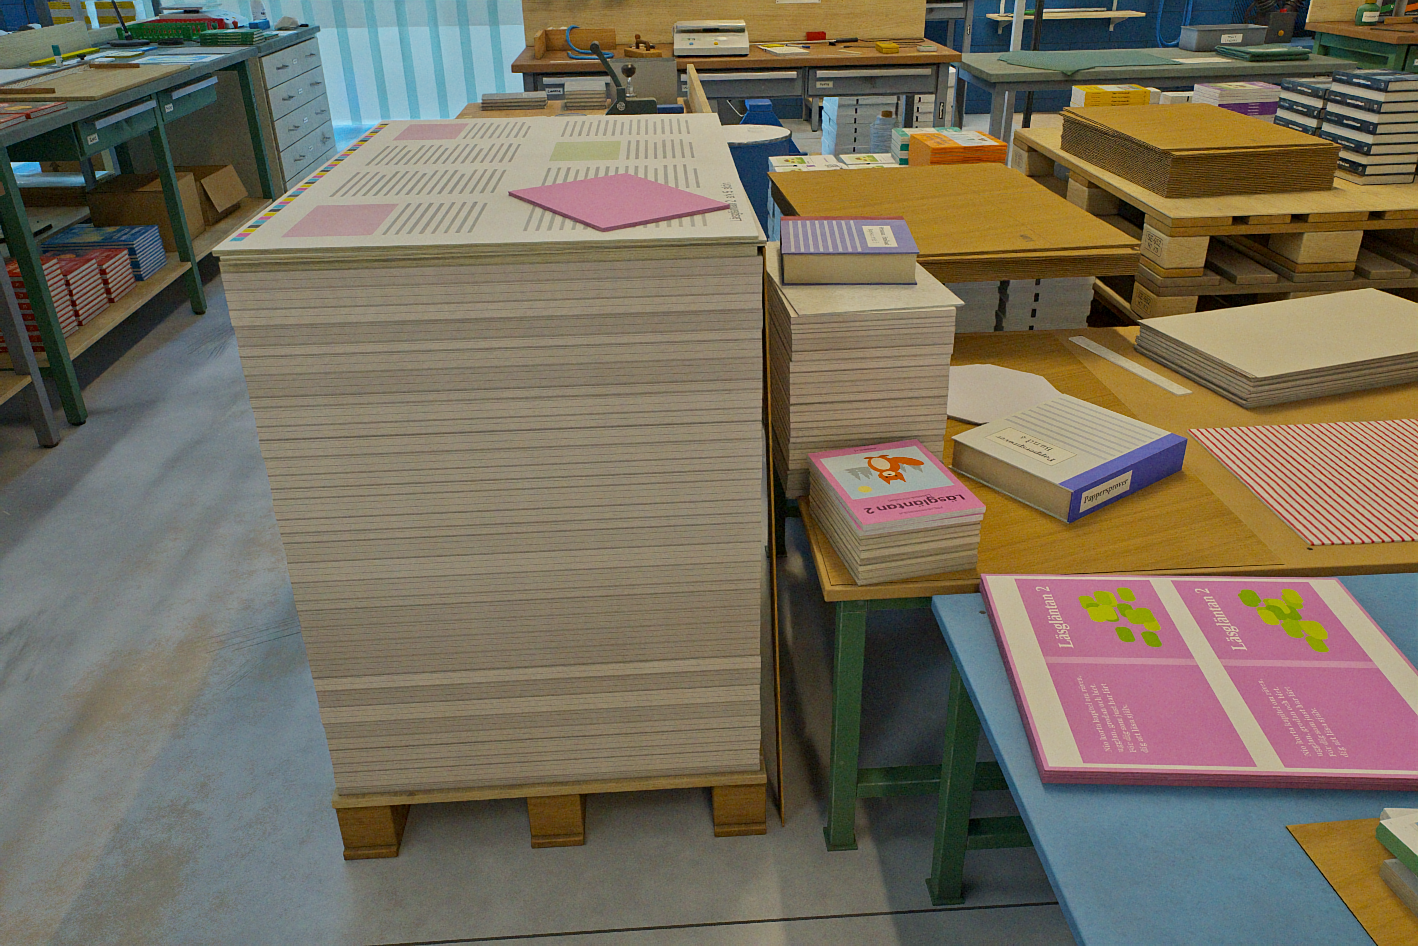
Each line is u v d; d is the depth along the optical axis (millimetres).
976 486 1868
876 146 5719
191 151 5374
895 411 1795
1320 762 1228
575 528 1613
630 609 1683
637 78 3324
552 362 1493
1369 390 2217
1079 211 2624
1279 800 1207
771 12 5176
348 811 1827
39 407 3287
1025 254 2332
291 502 1564
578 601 1671
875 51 4780
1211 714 1302
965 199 2749
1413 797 1209
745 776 1838
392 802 1812
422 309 1447
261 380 1478
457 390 1503
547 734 1784
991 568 1637
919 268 1913
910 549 1591
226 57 4734
